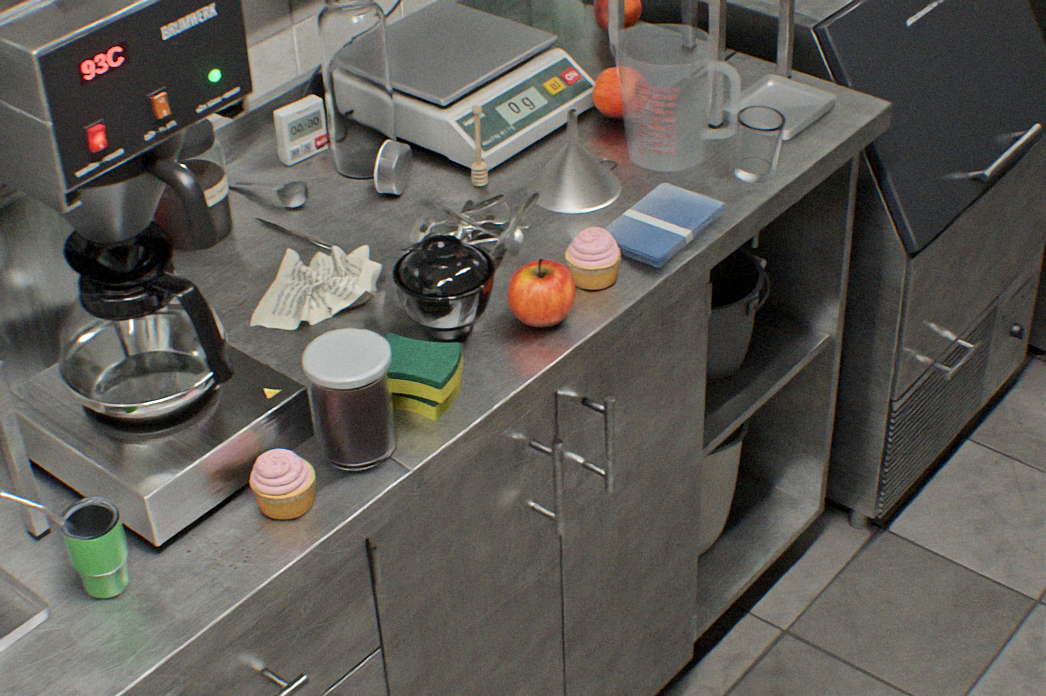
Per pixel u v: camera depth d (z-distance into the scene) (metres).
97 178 1.338
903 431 2.594
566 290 1.741
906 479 2.696
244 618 1.461
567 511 1.917
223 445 1.514
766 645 2.549
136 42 1.266
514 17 2.405
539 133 2.084
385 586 1.671
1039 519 2.751
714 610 2.455
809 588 2.646
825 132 2.096
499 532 1.811
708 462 2.389
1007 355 2.900
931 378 2.605
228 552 1.502
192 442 1.516
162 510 1.478
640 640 2.222
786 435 2.594
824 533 2.750
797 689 2.472
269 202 2.003
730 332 2.274
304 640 1.592
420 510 1.669
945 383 2.672
